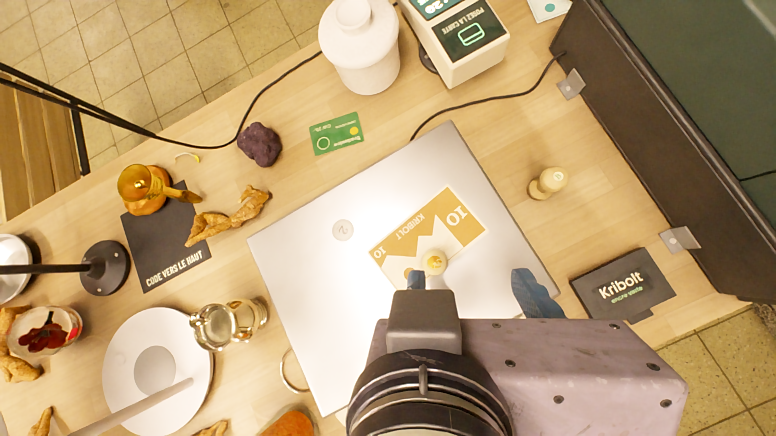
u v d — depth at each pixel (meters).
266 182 0.488
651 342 0.376
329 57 0.404
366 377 0.121
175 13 1.747
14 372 0.478
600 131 0.419
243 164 0.499
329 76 0.496
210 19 1.702
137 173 0.403
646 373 0.117
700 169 0.314
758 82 0.241
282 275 0.358
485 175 0.338
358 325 0.336
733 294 0.349
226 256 0.481
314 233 0.359
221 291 0.475
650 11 0.291
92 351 0.496
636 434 0.120
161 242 0.501
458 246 0.326
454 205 0.332
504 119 0.442
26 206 0.786
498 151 0.437
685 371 1.135
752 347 1.113
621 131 0.388
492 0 0.469
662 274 0.370
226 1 1.702
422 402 0.104
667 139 0.333
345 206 0.357
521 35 0.455
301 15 1.612
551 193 0.401
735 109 0.264
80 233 0.531
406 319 0.128
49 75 1.834
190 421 0.454
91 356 0.495
